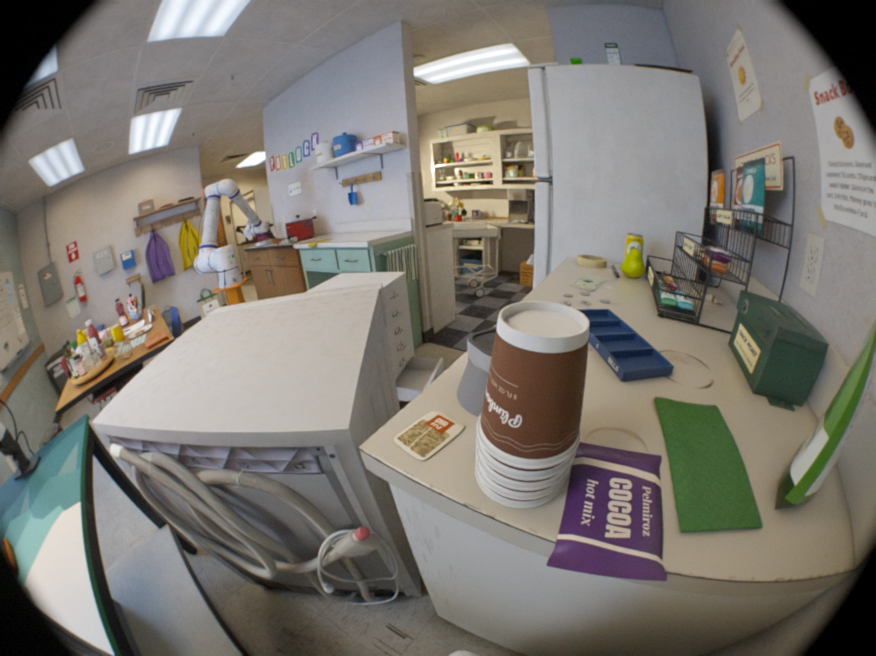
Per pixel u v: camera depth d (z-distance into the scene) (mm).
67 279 1495
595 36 944
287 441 334
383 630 626
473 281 3608
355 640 583
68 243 1392
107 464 481
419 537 330
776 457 157
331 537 417
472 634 608
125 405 353
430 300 2320
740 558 97
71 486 224
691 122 554
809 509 81
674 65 779
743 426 214
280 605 658
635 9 659
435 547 319
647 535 148
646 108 630
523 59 1850
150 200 2220
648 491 183
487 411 192
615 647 231
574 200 954
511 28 1320
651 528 153
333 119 1909
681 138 610
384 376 749
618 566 137
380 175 1917
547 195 1004
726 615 97
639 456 222
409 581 620
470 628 571
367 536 386
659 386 311
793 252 273
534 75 781
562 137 862
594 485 201
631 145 735
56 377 1331
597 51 1005
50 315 1317
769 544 89
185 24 478
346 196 2197
